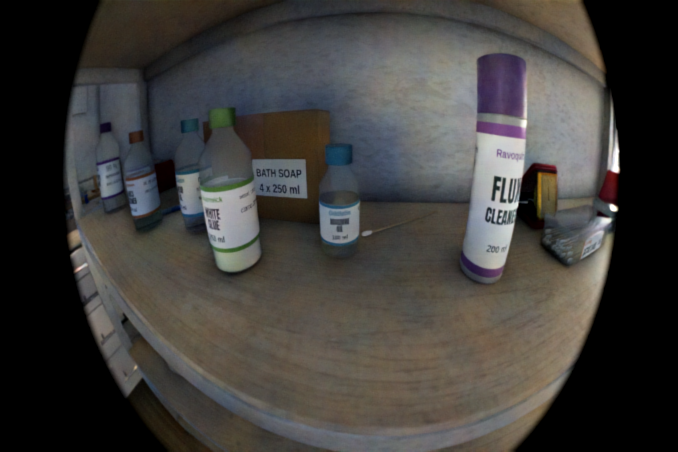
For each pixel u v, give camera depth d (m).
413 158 0.346
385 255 0.212
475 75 0.297
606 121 0.192
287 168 0.273
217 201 0.158
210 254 0.201
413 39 0.306
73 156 0.165
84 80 0.174
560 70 0.242
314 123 0.256
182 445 0.295
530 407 0.053
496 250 0.140
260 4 0.299
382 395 0.084
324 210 0.202
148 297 0.118
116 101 0.470
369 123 0.347
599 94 0.203
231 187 0.163
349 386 0.091
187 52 0.348
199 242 0.220
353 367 0.102
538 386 0.051
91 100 0.457
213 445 0.320
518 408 0.054
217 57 0.366
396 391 0.085
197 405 0.246
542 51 0.248
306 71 0.346
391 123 0.341
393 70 0.323
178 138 0.424
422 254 0.208
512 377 0.066
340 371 0.100
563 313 0.080
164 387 0.240
